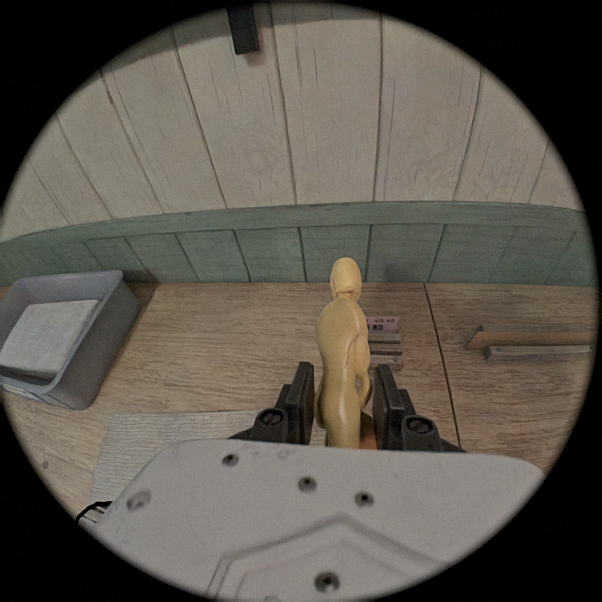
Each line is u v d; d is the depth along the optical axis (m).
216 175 0.392
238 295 0.536
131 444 0.361
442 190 0.362
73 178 0.410
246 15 0.217
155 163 0.382
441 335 0.419
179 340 0.479
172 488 0.052
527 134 0.278
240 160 0.368
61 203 0.453
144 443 0.361
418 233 0.423
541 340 0.348
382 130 0.315
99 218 0.475
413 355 0.403
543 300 0.432
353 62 0.262
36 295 0.574
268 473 0.055
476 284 0.477
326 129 0.323
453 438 0.319
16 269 0.636
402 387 0.373
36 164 0.387
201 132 0.345
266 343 0.452
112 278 0.501
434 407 0.348
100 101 0.311
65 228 0.494
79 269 0.601
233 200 0.420
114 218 0.472
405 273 0.491
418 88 0.272
